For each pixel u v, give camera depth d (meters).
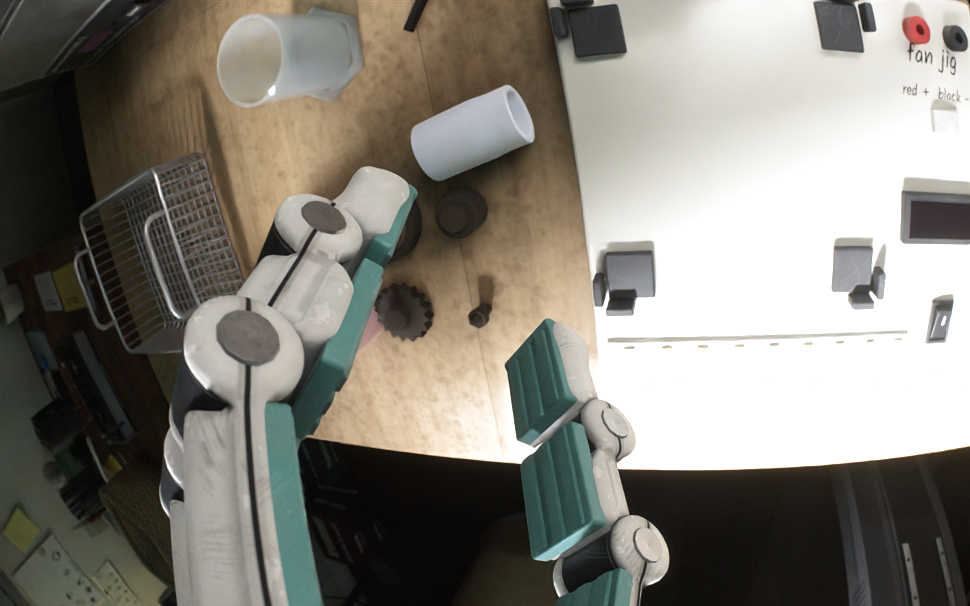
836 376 0.208
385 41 0.218
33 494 0.848
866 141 0.153
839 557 1.219
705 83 0.171
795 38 0.149
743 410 0.234
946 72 0.122
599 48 0.176
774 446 0.235
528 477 0.106
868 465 0.532
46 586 0.794
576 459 0.096
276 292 0.066
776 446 0.235
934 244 0.150
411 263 0.264
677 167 0.189
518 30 0.197
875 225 0.165
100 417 0.713
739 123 0.173
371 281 0.077
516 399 0.123
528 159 0.221
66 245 0.605
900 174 0.151
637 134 0.189
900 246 0.163
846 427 0.215
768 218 0.183
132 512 0.672
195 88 0.265
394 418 0.315
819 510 1.182
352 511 1.716
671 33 0.167
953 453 0.941
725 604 1.459
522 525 1.494
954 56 0.116
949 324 0.161
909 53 0.128
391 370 0.299
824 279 0.183
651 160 0.192
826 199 0.170
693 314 0.212
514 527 1.504
